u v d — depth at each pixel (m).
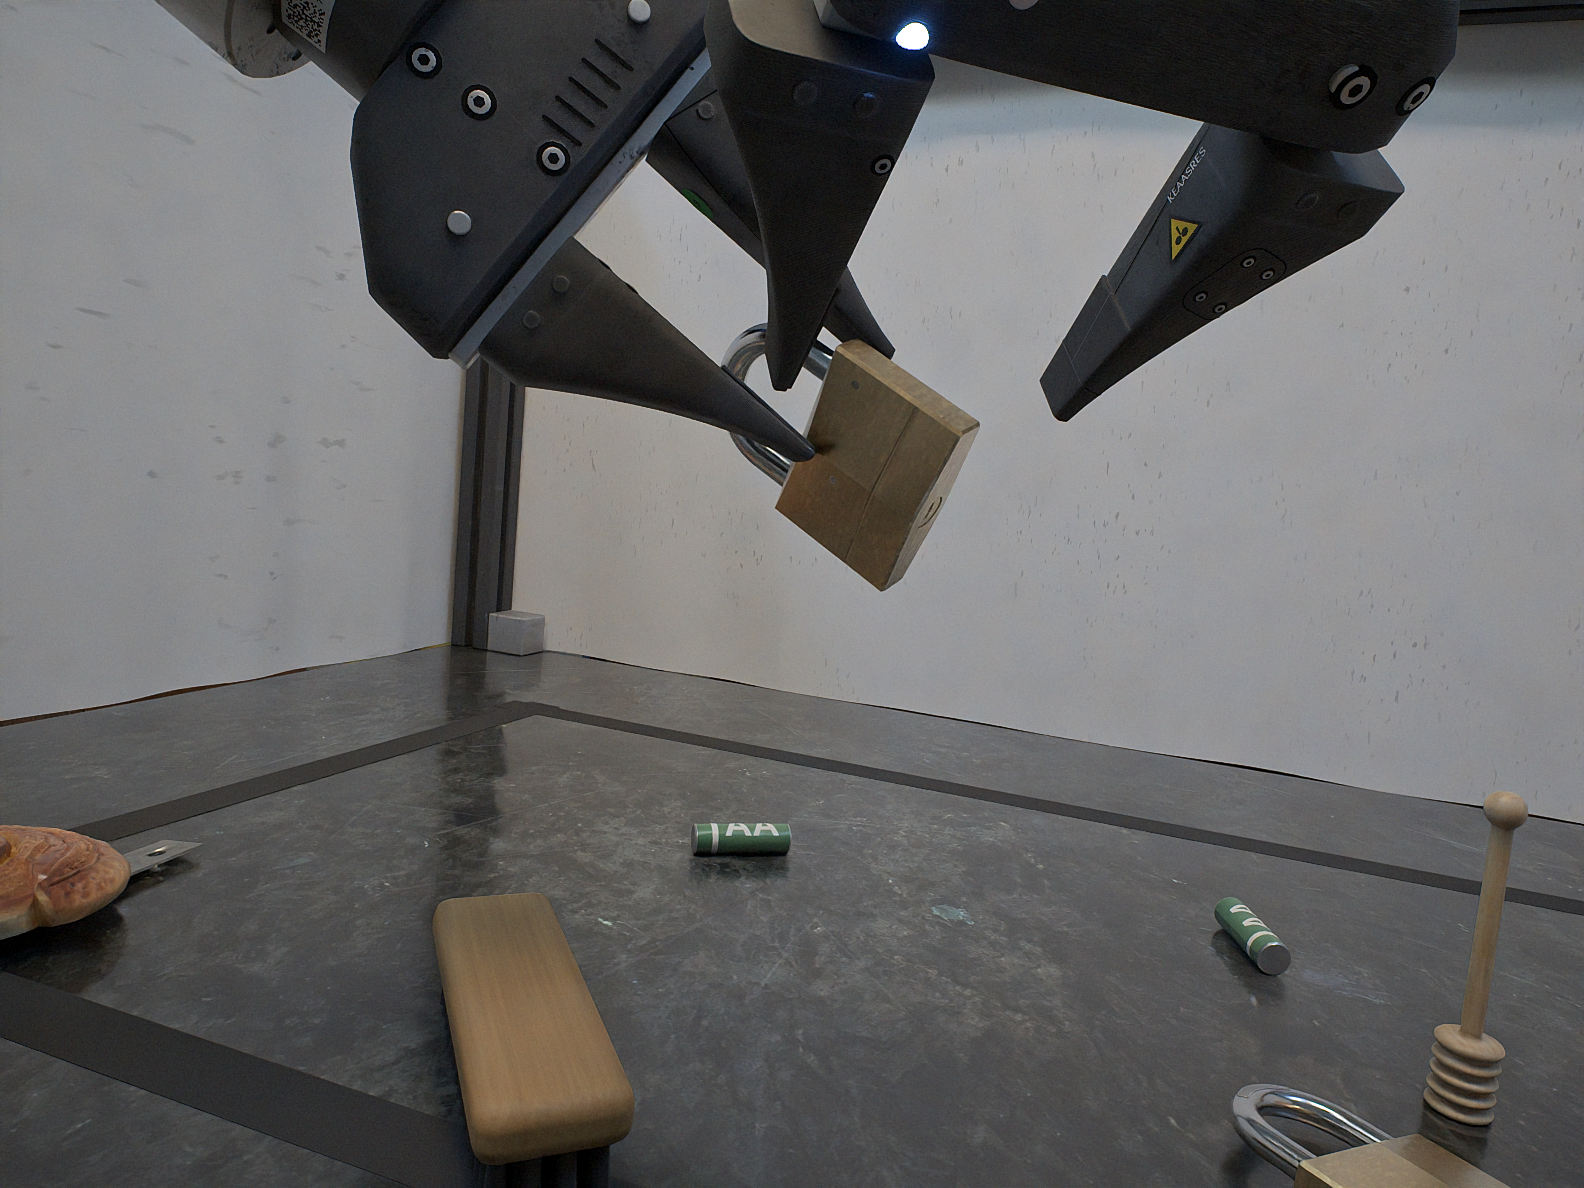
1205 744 0.819
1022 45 0.179
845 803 0.624
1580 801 0.734
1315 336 0.773
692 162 0.274
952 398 0.865
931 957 0.430
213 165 0.711
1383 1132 0.315
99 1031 0.324
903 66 0.187
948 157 0.852
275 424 0.786
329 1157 0.278
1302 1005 0.418
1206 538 0.807
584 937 0.419
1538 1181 0.317
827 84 0.183
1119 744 0.836
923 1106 0.326
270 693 0.755
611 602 0.991
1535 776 0.745
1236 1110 0.314
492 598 0.988
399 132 0.250
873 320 0.296
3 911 0.353
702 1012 0.370
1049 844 0.584
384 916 0.421
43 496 0.634
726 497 0.944
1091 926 0.477
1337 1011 0.416
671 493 0.959
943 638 0.883
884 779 0.681
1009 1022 0.383
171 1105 0.293
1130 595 0.824
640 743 0.714
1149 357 0.266
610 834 0.536
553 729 0.729
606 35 0.259
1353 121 0.205
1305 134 0.205
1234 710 0.812
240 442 0.756
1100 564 0.830
